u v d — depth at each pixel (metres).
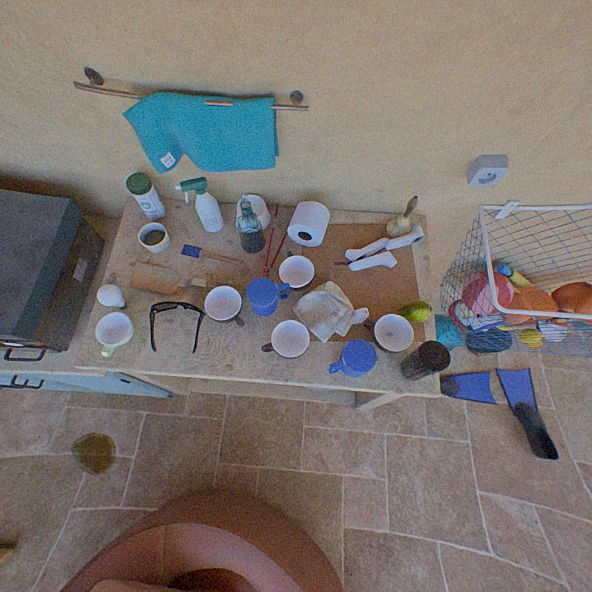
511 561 1.571
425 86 0.760
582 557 1.594
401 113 0.819
